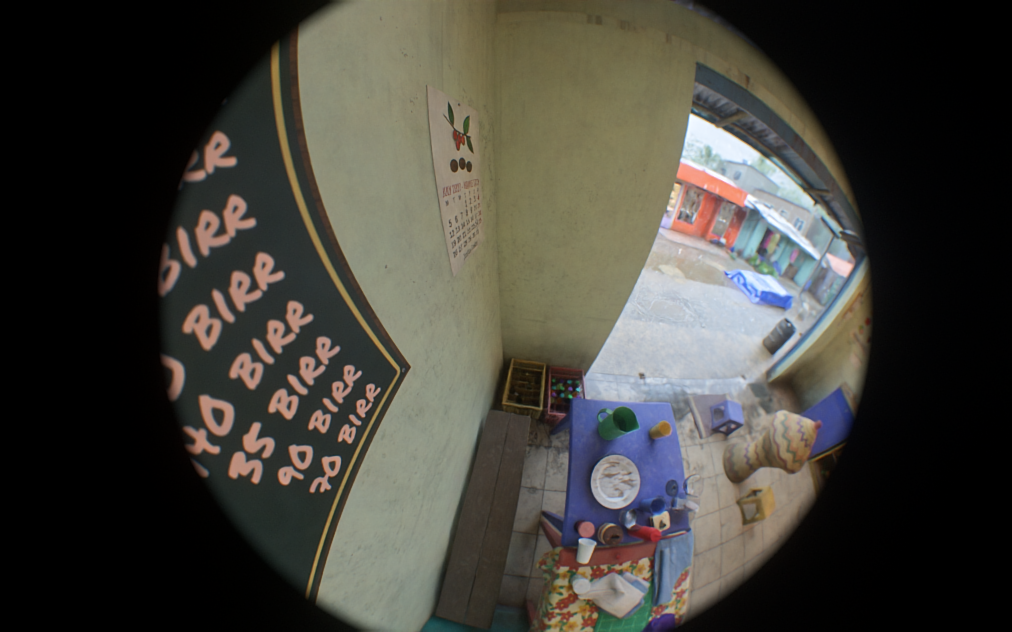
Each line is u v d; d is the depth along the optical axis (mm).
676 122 417
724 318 2404
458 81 288
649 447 672
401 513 283
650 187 627
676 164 529
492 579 402
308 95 64
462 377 688
